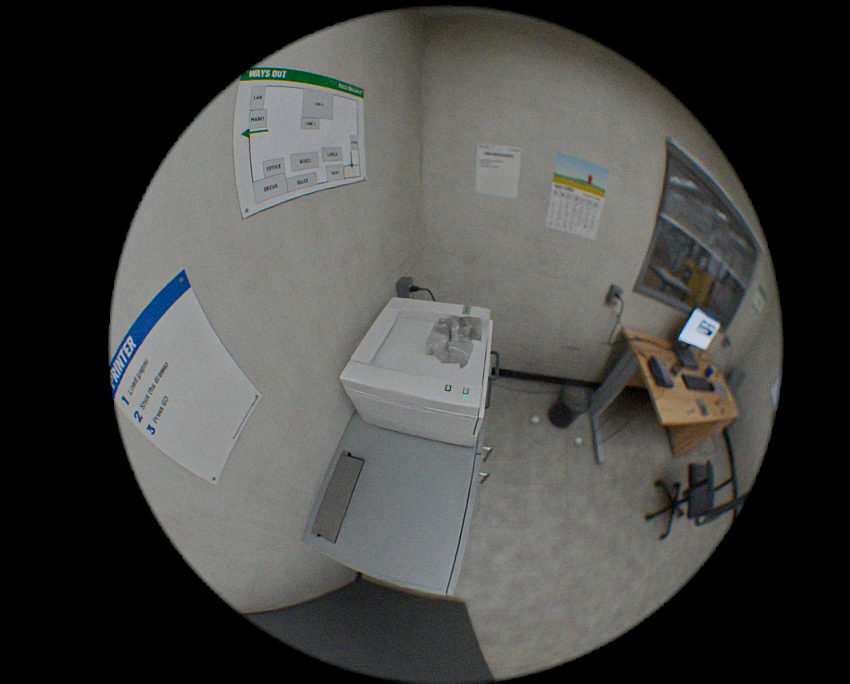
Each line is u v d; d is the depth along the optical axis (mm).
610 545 706
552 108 490
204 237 139
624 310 1128
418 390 474
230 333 232
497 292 1303
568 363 1562
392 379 494
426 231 1123
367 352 555
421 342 648
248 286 255
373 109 364
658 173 477
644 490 926
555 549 803
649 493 890
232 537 142
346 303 582
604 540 752
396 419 577
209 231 144
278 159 205
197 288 153
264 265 280
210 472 157
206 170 83
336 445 597
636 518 783
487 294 1328
